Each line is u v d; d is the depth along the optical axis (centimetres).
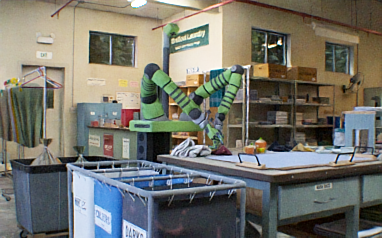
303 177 168.9
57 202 320.6
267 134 795.7
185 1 693.7
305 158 216.3
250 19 764.3
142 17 881.2
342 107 928.3
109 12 838.3
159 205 134.7
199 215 143.6
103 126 643.3
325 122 835.6
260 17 778.5
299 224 245.6
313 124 820.1
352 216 197.1
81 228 193.7
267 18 788.9
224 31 730.3
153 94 279.5
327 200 181.4
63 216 324.7
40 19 760.1
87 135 773.5
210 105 463.2
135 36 881.4
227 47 735.0
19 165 317.1
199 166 199.8
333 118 835.7
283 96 818.1
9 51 730.5
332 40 903.1
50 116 791.6
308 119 862.3
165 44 307.9
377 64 1007.9
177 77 854.1
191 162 205.7
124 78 861.7
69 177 205.6
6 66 728.4
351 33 700.4
